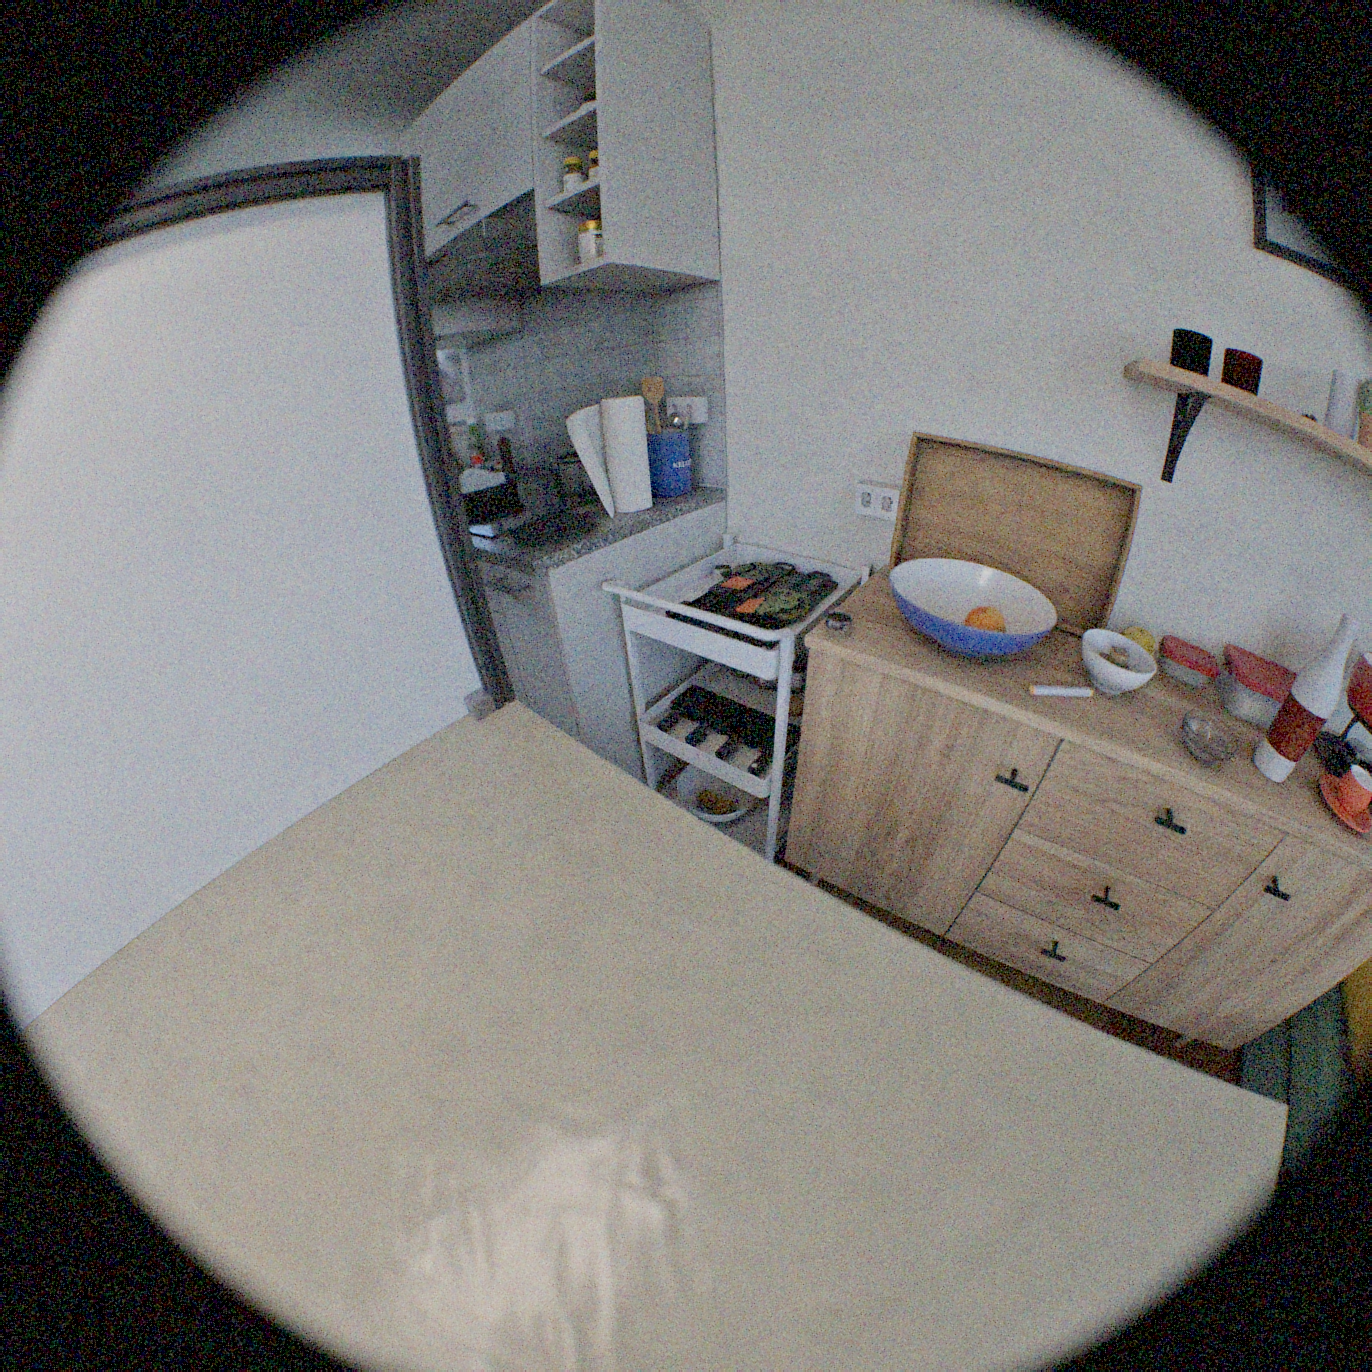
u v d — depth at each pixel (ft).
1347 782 1.130
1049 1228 0.629
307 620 1.752
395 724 2.288
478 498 4.038
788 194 2.333
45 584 0.738
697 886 1.747
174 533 1.152
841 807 3.178
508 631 3.633
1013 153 1.420
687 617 3.319
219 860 1.616
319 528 1.657
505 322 4.171
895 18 1.049
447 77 1.960
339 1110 0.956
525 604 3.256
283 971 1.318
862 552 3.627
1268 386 1.267
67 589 0.826
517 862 1.837
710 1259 0.734
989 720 2.216
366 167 0.951
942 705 2.351
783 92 1.792
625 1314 0.592
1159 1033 2.460
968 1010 1.261
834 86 1.620
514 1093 1.114
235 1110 0.826
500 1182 0.880
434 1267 0.623
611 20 1.161
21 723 0.724
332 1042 1.142
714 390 3.584
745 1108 1.098
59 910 0.868
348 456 1.633
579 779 2.215
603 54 1.324
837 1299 0.607
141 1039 0.868
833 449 3.323
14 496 0.526
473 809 2.064
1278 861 1.347
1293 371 1.101
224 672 1.495
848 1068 1.171
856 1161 0.935
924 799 2.711
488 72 1.598
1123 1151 0.735
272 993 1.233
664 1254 0.746
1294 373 1.102
